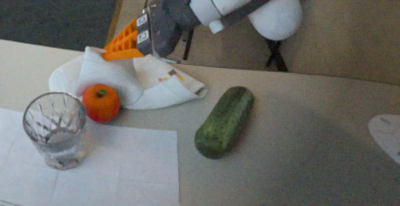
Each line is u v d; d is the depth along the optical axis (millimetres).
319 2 1149
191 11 338
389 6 787
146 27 391
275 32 313
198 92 424
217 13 324
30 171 327
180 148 346
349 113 354
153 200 285
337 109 362
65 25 2097
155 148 349
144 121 393
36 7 2349
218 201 275
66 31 2030
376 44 816
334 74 988
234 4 315
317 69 1107
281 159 308
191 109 403
